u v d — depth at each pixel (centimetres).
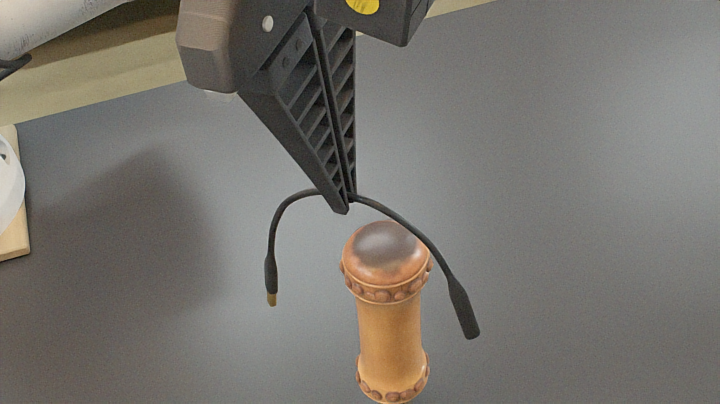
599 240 72.2
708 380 63.8
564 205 74.7
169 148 82.1
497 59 86.4
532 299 69.1
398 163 78.9
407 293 52.3
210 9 34.9
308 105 41.5
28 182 80.7
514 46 87.4
